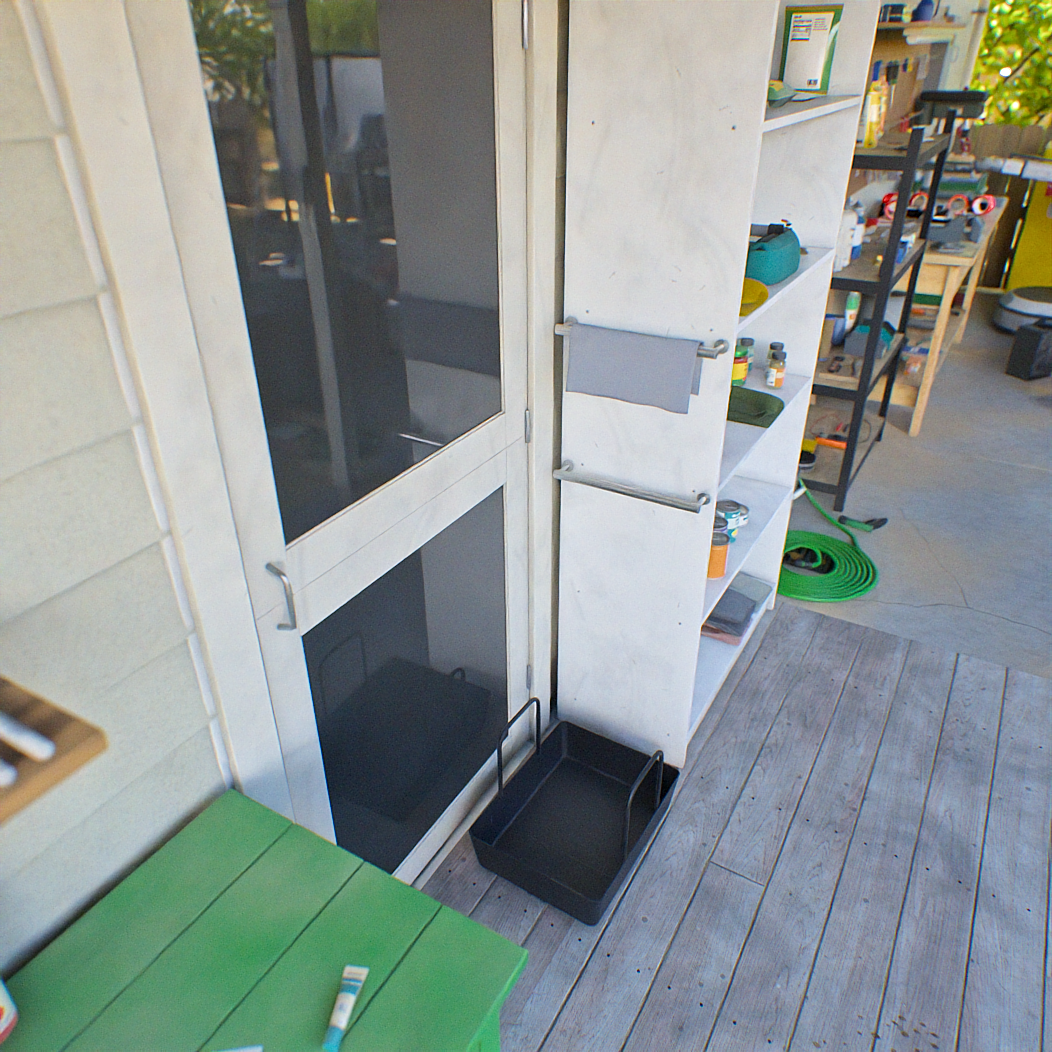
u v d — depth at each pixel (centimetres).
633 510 205.4
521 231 172.6
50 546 100.5
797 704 257.7
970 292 546.2
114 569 109.7
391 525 158.6
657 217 171.0
